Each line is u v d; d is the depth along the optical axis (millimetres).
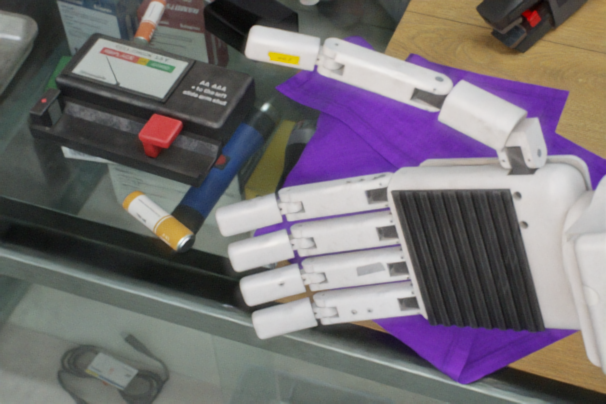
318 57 498
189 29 1042
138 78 719
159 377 1167
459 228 507
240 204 553
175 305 658
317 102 727
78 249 683
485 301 519
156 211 669
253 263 558
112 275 701
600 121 724
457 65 757
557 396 616
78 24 1088
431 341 612
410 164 696
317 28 2102
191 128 705
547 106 730
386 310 561
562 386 620
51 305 1237
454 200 501
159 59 729
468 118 485
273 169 1151
